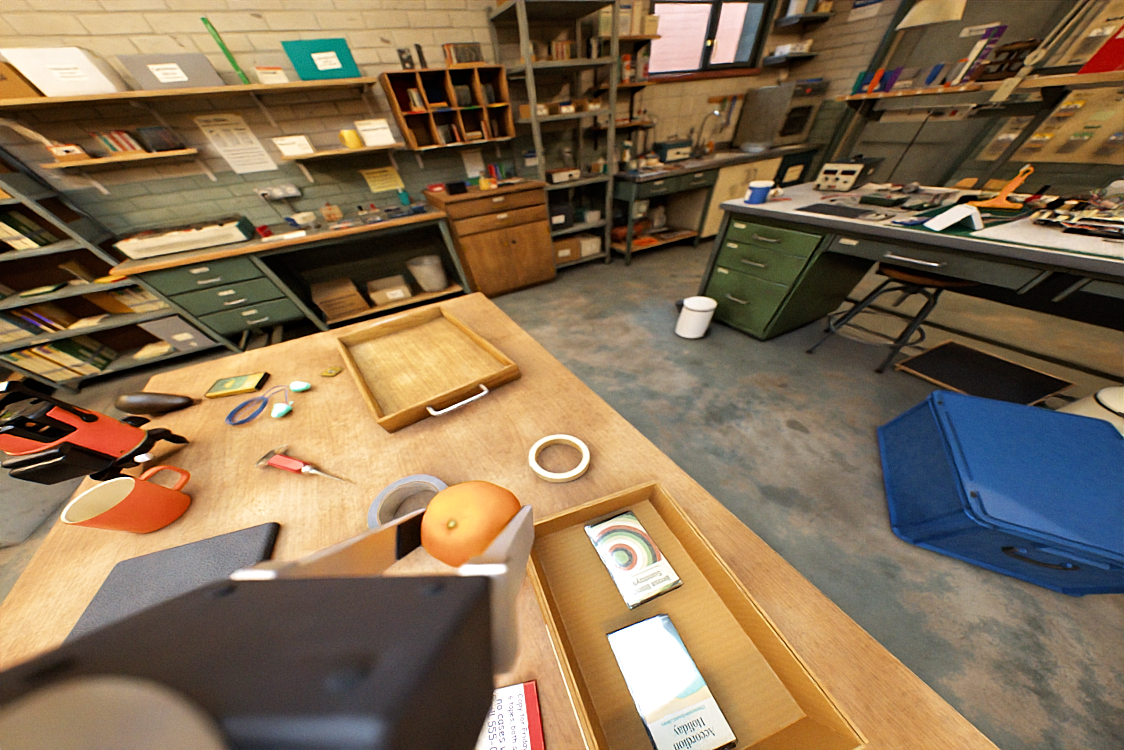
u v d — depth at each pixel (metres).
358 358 0.801
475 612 0.079
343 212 2.180
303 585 0.093
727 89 2.700
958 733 0.275
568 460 0.524
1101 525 0.754
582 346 1.986
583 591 0.377
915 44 2.271
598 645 0.338
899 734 0.277
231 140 1.733
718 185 2.714
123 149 1.540
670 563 0.392
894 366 1.620
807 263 1.430
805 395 1.517
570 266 3.038
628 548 0.397
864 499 1.116
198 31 1.459
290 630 0.071
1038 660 0.781
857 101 1.437
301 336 2.390
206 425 0.664
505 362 0.697
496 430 0.588
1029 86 1.034
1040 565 0.825
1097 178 1.935
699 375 1.689
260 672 0.058
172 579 0.412
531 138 2.344
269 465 0.563
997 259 0.967
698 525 0.427
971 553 0.924
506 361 0.685
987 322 1.839
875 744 0.274
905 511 1.028
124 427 0.537
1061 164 2.005
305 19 1.558
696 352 1.844
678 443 1.364
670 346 1.910
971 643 0.814
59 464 0.459
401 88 1.863
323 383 0.745
